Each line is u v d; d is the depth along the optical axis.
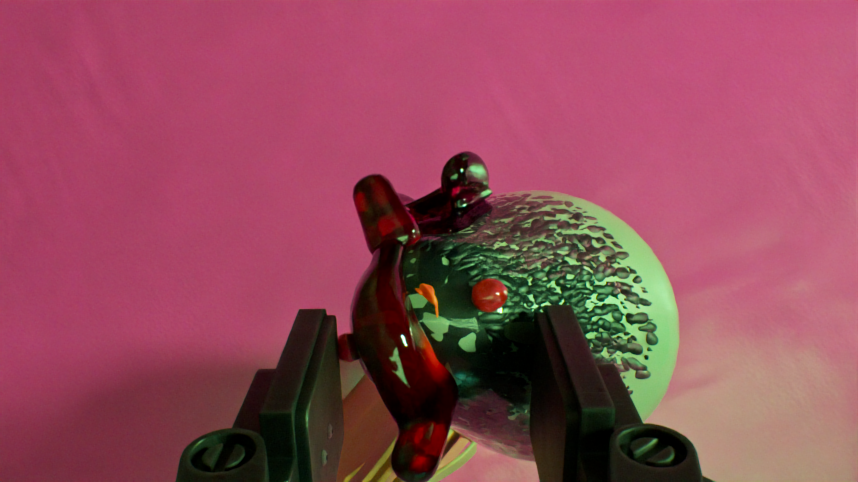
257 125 0.438
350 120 0.436
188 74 0.444
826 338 0.408
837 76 0.423
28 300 0.435
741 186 0.419
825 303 0.410
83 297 0.433
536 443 0.145
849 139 0.419
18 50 0.451
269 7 0.446
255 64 0.442
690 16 0.431
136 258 0.434
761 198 0.418
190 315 0.429
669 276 0.416
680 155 0.423
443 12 0.440
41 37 0.452
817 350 0.408
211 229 0.433
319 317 0.140
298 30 0.443
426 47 0.438
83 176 0.441
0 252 0.439
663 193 0.421
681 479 0.097
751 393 0.407
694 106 0.426
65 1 0.453
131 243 0.435
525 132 0.429
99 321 0.431
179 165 0.438
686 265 0.416
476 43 0.437
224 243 0.432
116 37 0.449
